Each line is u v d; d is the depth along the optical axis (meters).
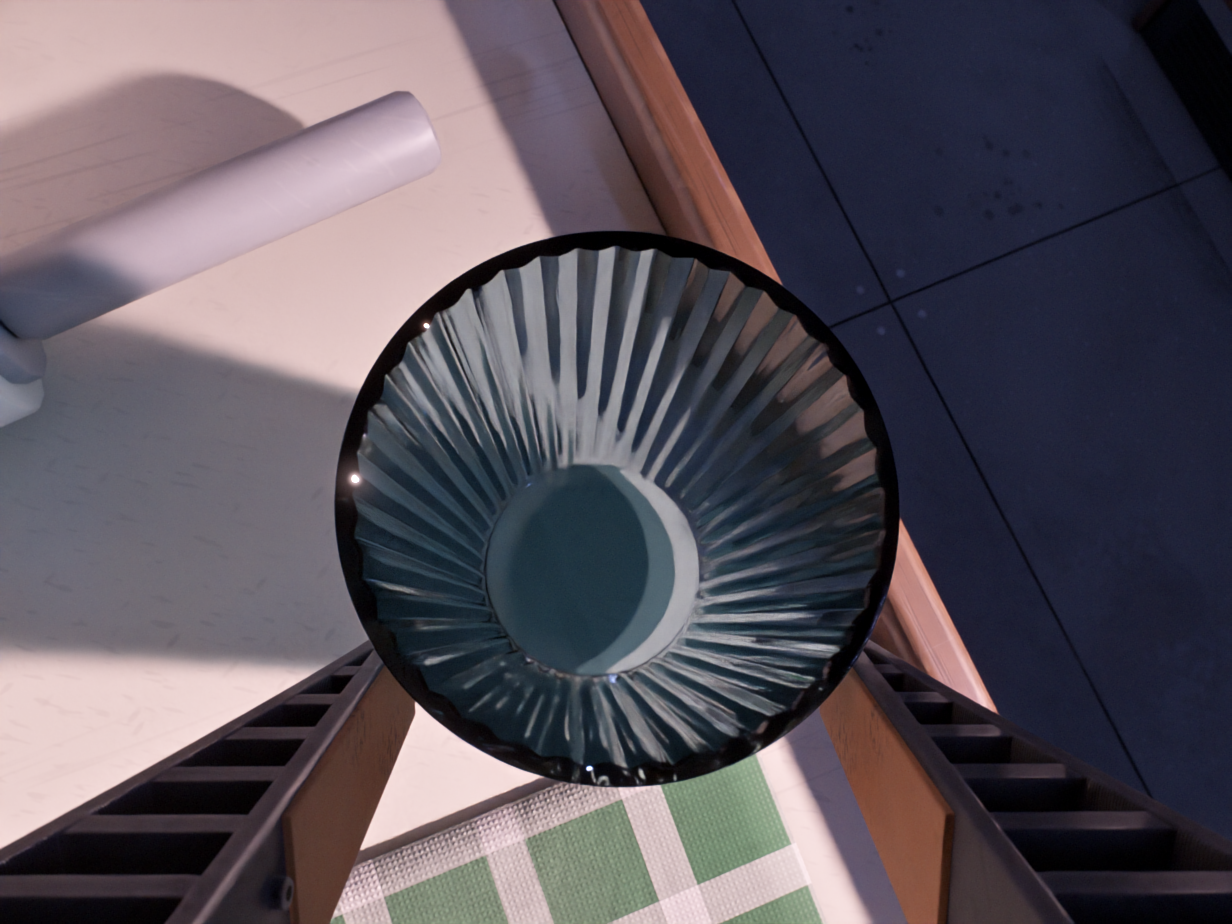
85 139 0.269
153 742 0.235
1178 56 1.336
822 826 0.242
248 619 0.243
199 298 0.261
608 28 0.262
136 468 0.250
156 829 0.099
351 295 0.264
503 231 0.272
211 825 0.100
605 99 0.281
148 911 0.088
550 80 0.284
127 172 0.268
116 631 0.240
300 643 0.243
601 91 0.281
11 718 0.234
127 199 0.266
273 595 0.245
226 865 0.092
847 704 0.147
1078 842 0.099
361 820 0.132
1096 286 1.288
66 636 0.239
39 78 0.272
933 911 0.107
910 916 0.116
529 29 0.287
